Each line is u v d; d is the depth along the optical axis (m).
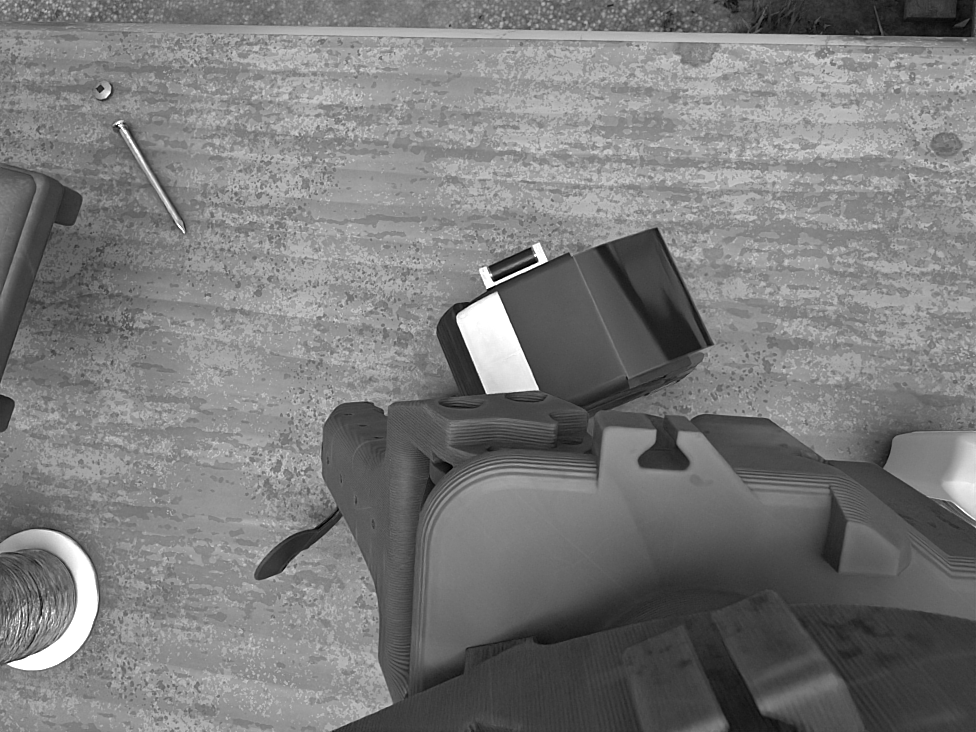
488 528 0.069
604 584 0.070
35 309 0.268
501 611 0.071
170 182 0.265
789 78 0.234
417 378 0.242
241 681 0.240
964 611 0.070
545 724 0.055
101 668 0.249
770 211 0.230
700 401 0.227
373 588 0.237
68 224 0.199
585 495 0.068
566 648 0.063
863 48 0.231
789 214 0.229
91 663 0.249
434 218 0.248
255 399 0.251
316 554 0.241
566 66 0.246
